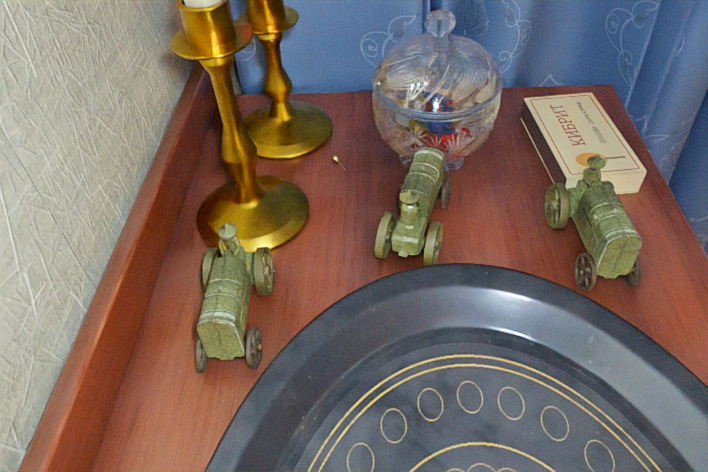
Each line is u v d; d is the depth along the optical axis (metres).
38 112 0.308
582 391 0.322
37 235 0.305
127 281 0.351
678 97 0.606
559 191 0.397
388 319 0.354
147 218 0.383
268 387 0.316
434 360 0.340
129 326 0.352
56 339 0.321
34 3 0.305
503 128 0.507
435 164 0.402
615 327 0.333
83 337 0.314
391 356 0.344
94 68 0.369
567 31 0.649
